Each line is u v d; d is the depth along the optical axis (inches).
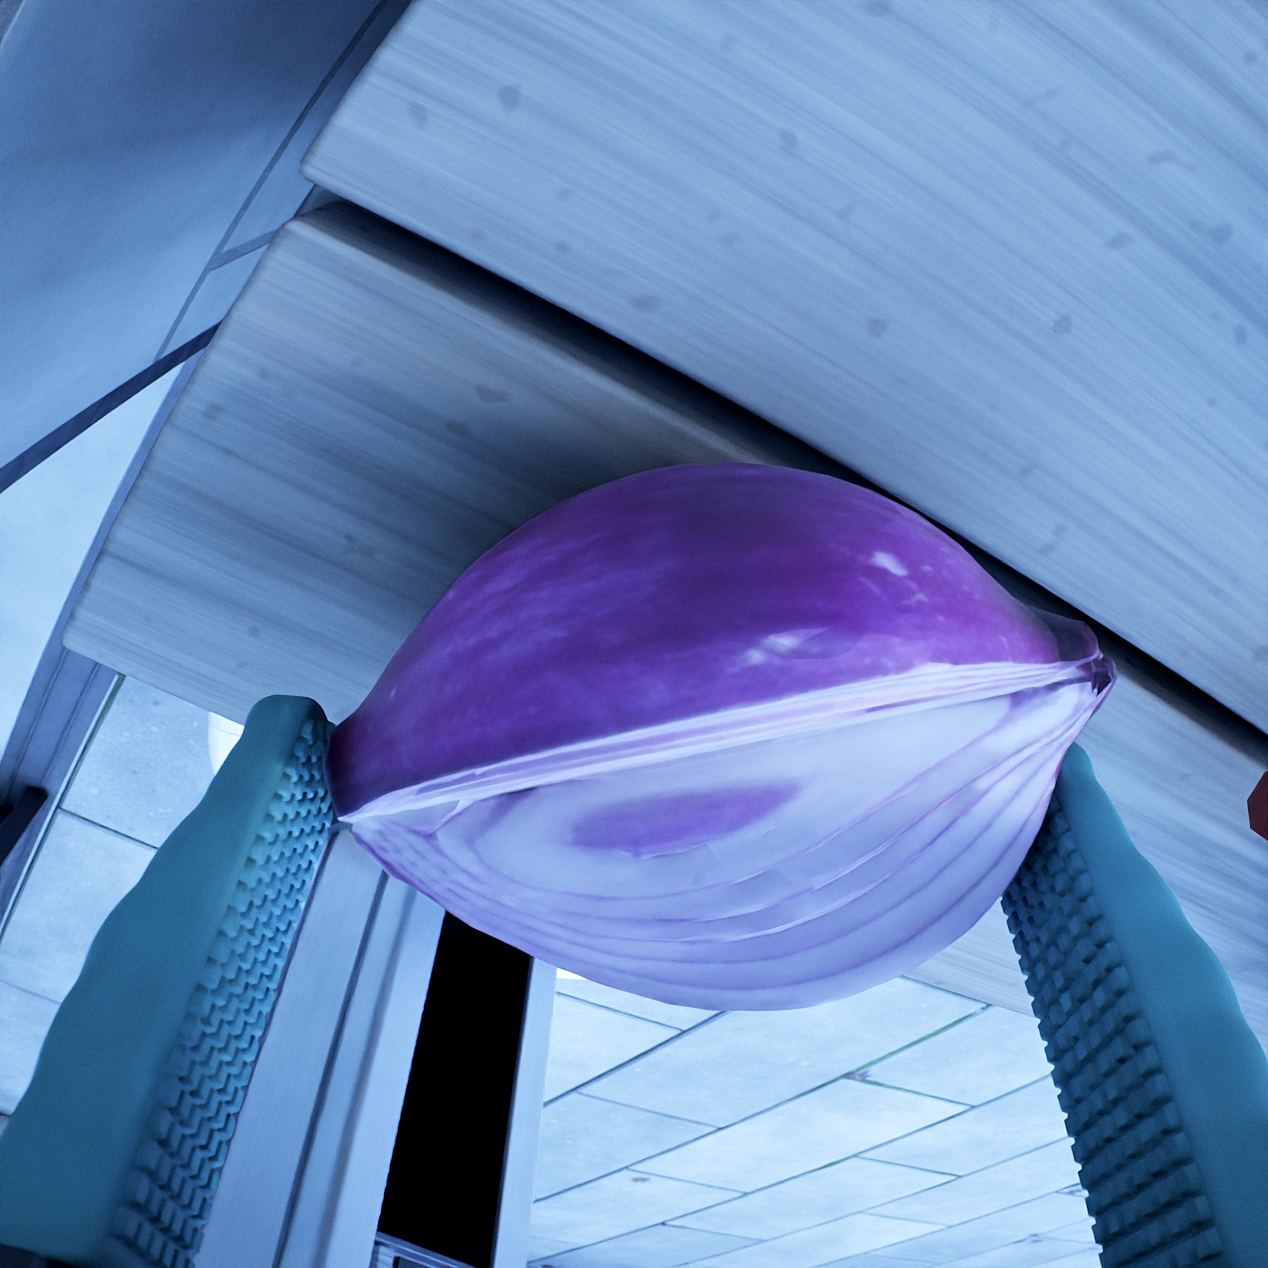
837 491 3.75
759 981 4.28
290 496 5.28
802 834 4.21
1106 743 6.32
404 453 5.10
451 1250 20.30
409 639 4.09
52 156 6.55
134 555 5.54
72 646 6.00
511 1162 21.18
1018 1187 74.60
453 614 3.79
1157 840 6.97
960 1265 92.11
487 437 5.03
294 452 5.10
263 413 4.95
